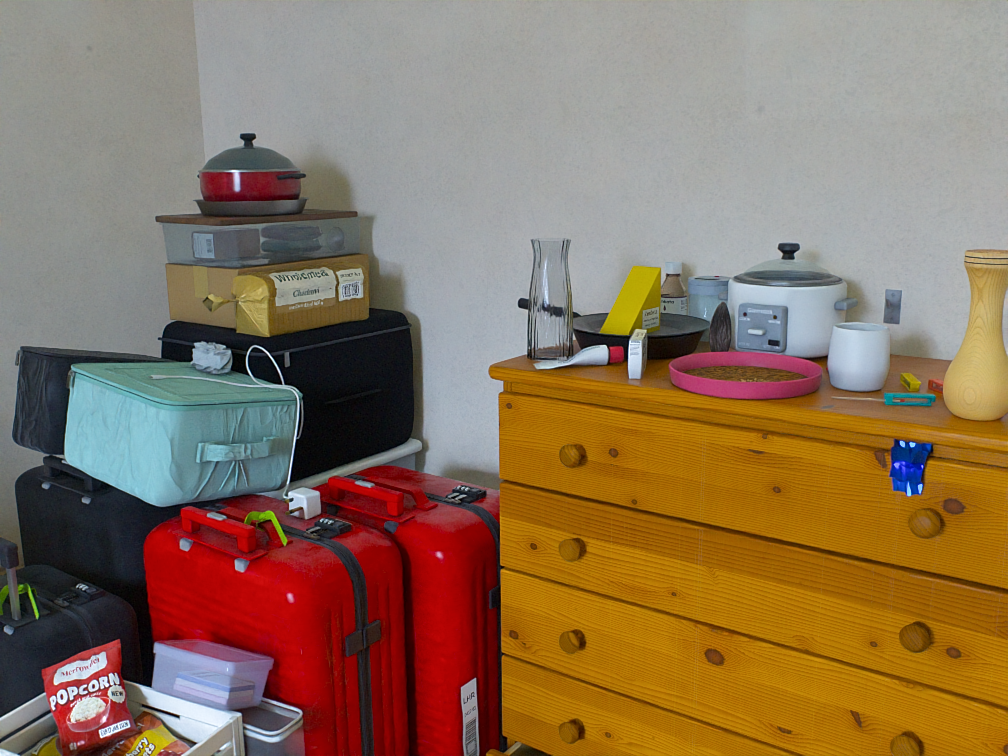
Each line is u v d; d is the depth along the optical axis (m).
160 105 2.680
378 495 1.779
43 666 1.631
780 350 1.606
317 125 2.514
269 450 1.867
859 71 1.695
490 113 2.181
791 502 1.386
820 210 1.779
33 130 2.414
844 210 1.753
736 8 1.805
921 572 1.309
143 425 1.731
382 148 2.394
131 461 1.753
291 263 2.218
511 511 1.686
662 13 1.894
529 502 1.659
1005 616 1.247
